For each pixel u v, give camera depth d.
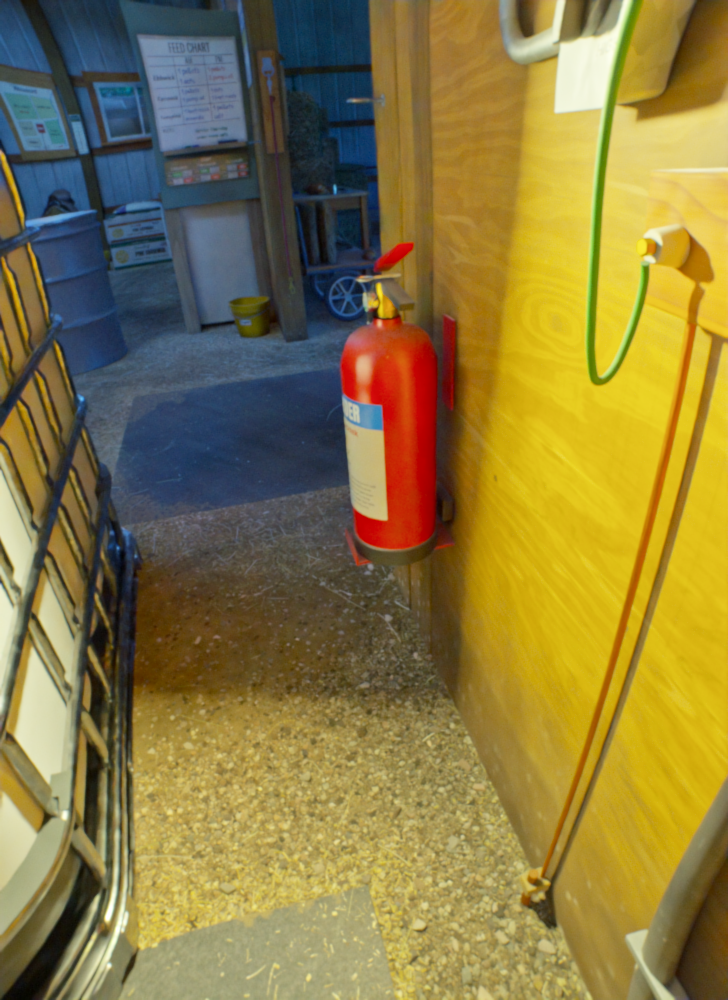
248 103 3.149
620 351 0.369
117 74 6.167
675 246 0.329
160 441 2.410
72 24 5.975
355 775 1.095
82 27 5.993
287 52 6.481
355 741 1.159
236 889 0.912
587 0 0.348
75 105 6.109
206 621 1.478
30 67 6.050
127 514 1.937
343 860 0.952
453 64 0.653
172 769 1.120
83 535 1.236
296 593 1.549
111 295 3.342
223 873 0.936
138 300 4.847
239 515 1.893
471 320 0.768
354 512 0.958
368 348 0.782
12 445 0.905
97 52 6.085
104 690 1.100
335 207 4.018
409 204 0.913
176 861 0.954
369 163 7.415
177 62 2.947
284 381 2.928
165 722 1.219
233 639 1.419
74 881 0.769
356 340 0.800
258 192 3.431
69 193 6.354
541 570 0.701
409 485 0.878
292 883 0.920
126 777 1.089
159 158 3.186
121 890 0.810
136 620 1.496
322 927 0.851
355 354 0.795
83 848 0.751
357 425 0.842
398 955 0.816
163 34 2.890
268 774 1.106
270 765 1.122
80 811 0.828
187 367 3.219
